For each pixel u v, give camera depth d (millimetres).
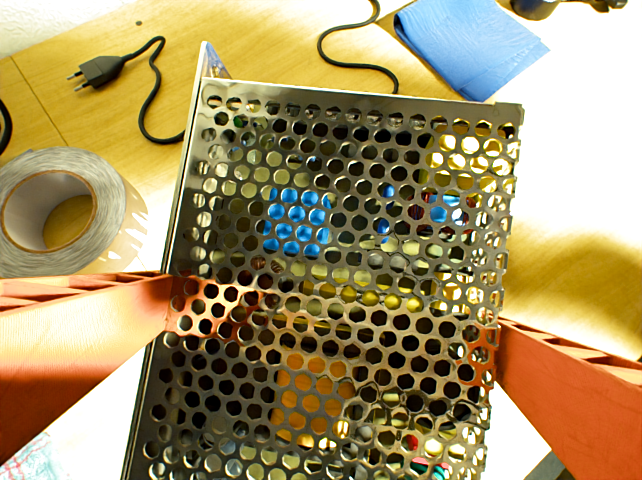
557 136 428
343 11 468
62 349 60
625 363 74
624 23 489
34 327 53
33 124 393
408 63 448
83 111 402
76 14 436
